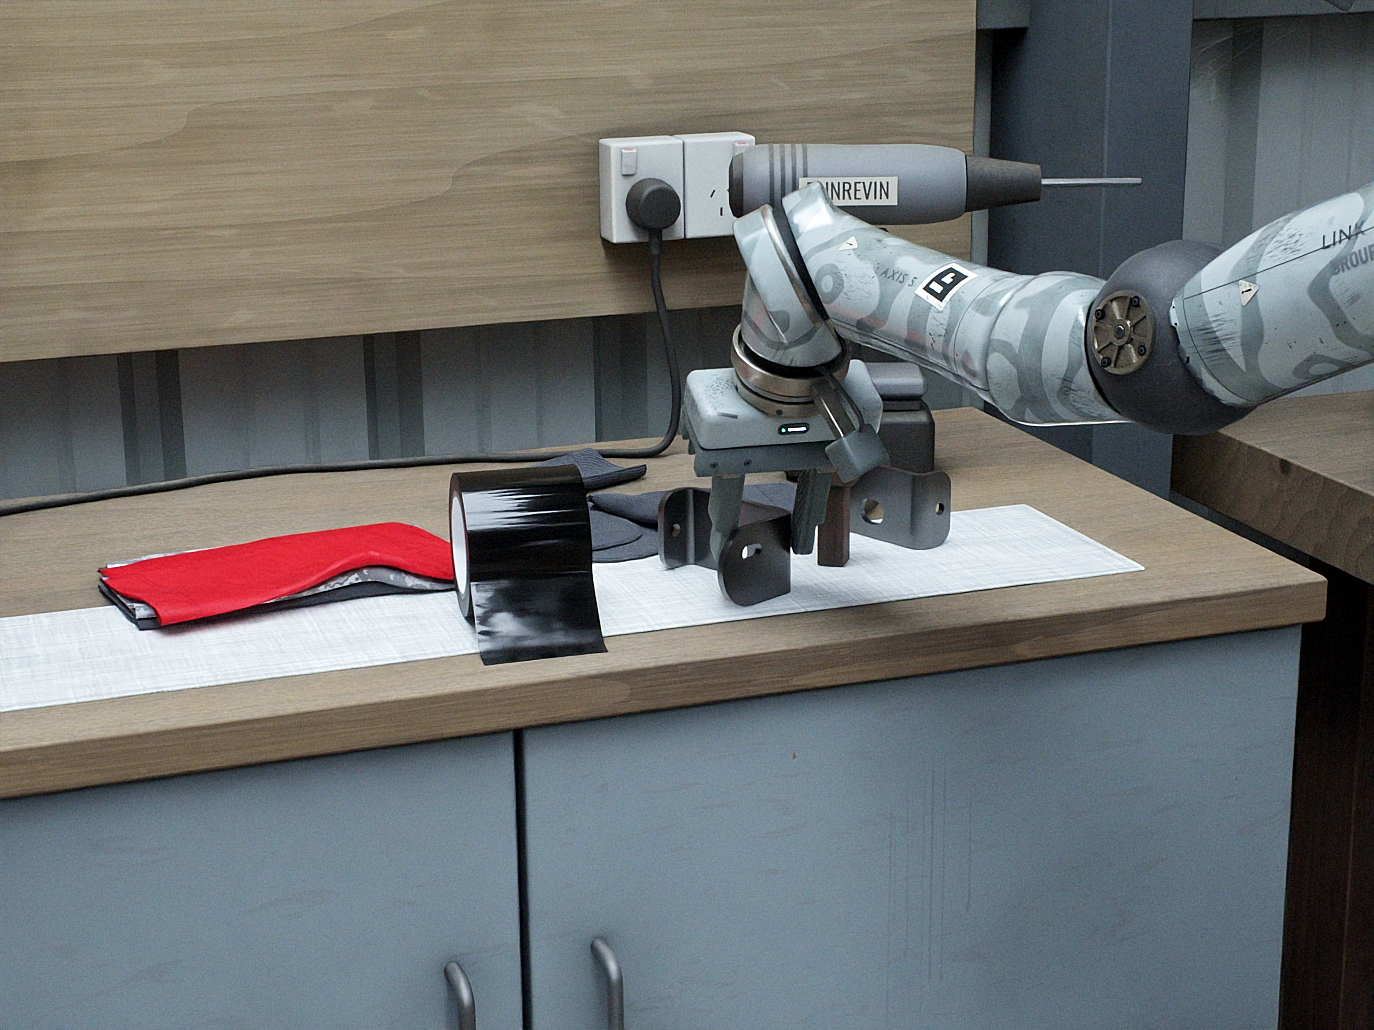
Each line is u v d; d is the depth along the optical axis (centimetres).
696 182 184.7
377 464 183.4
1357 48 214.9
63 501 174.2
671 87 185.5
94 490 186.9
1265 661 156.7
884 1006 153.6
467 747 139.3
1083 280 118.8
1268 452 194.1
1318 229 104.7
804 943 150.4
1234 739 157.5
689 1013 148.9
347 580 151.1
